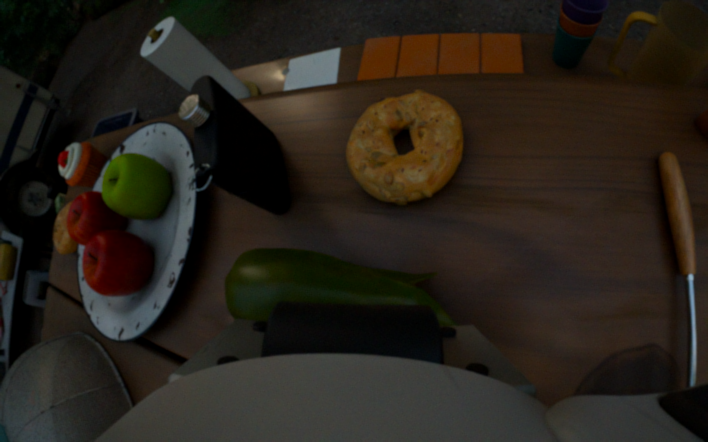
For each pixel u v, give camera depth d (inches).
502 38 21.48
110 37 118.74
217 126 7.08
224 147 7.10
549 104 8.17
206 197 11.74
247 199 8.48
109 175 10.71
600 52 19.12
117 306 11.78
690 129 6.39
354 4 60.92
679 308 5.67
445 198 8.61
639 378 5.66
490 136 8.58
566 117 7.91
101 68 109.56
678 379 5.23
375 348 2.73
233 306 6.69
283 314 3.00
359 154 8.46
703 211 5.88
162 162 13.07
